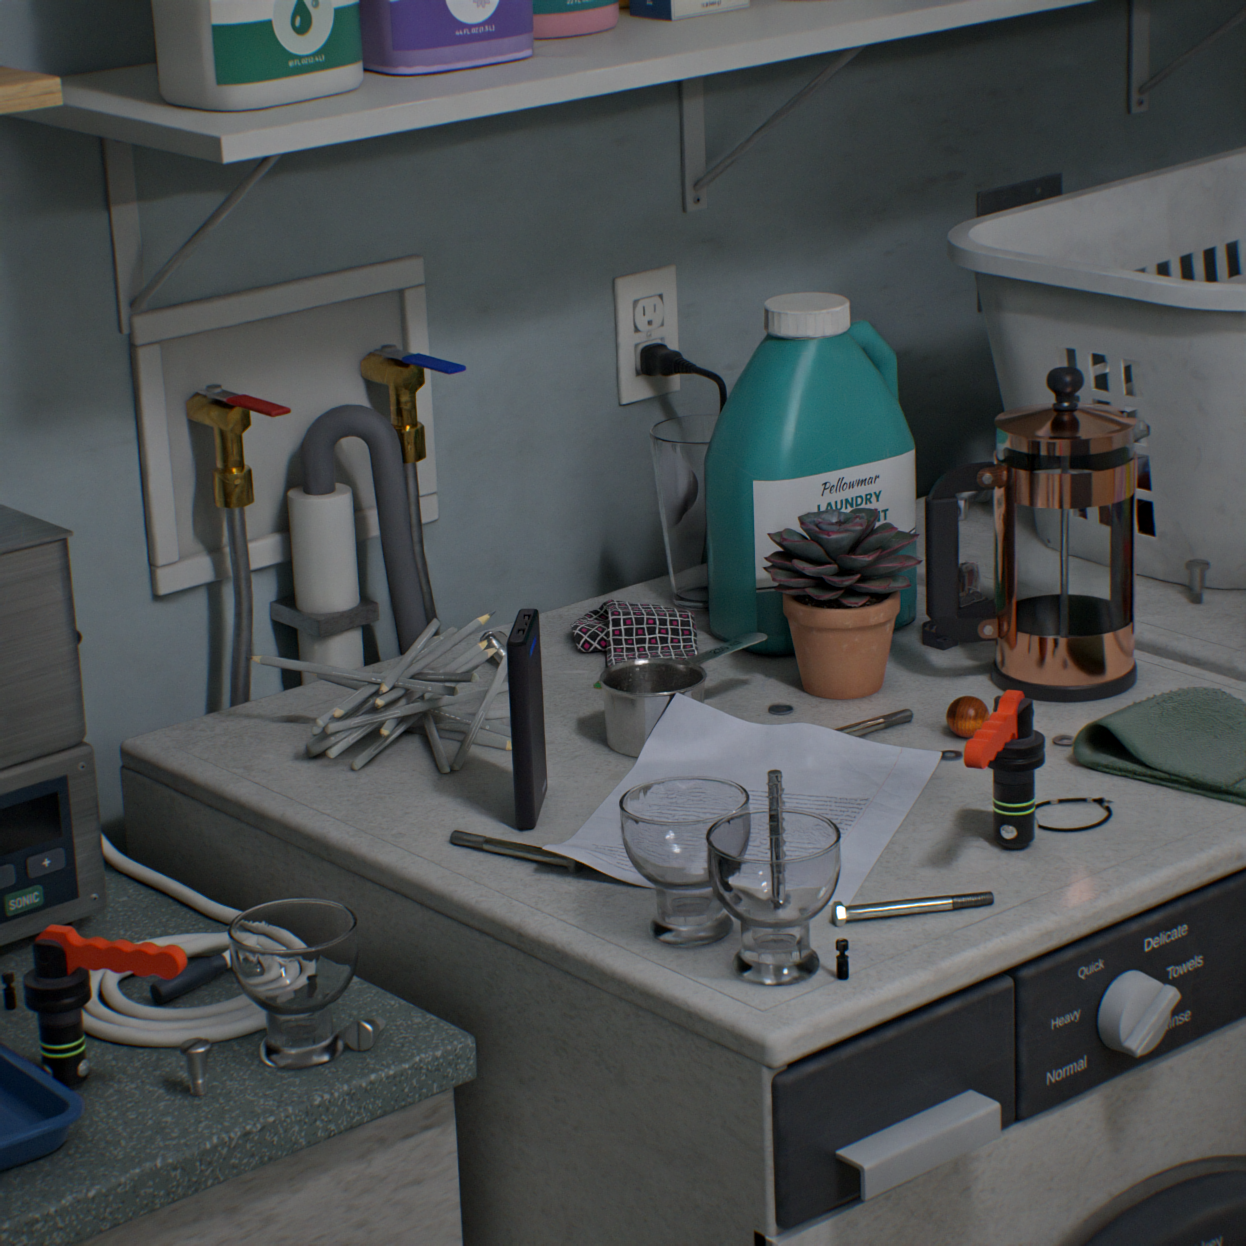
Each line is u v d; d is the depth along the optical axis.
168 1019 2.256
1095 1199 2.264
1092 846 2.281
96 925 2.426
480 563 2.887
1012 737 2.250
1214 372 2.689
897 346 3.161
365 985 2.308
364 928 2.346
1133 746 2.397
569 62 2.497
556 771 2.454
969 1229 2.184
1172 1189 2.296
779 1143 2.045
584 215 2.877
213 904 2.425
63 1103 2.104
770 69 2.980
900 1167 2.079
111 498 2.628
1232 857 2.277
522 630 2.330
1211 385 2.696
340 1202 2.210
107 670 2.661
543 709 2.396
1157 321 2.704
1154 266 3.063
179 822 2.512
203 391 2.630
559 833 2.341
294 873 2.402
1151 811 2.336
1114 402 2.773
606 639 2.688
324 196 2.697
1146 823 2.316
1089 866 2.249
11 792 2.340
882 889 2.226
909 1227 2.144
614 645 2.682
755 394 2.638
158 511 2.643
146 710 2.694
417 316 2.767
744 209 2.996
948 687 2.590
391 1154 2.230
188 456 2.661
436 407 2.818
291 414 2.717
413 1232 2.258
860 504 2.663
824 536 2.525
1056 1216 2.240
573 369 2.907
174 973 2.120
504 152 2.806
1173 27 3.314
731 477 2.645
